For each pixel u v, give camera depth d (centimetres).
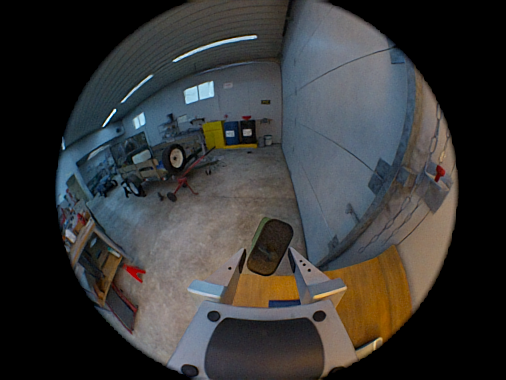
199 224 154.3
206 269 102.6
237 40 125.9
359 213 42.6
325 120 72.7
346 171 55.1
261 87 322.4
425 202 9.6
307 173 130.3
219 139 419.3
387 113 18.8
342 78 36.1
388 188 23.0
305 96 104.7
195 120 393.7
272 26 77.3
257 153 363.9
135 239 117.6
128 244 106.2
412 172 14.2
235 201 191.6
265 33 104.6
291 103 182.4
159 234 134.0
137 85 152.0
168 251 114.3
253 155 351.3
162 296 64.7
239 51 188.4
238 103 367.1
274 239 12.2
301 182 157.1
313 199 110.3
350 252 49.0
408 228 15.7
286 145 286.3
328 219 75.8
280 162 302.8
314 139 101.5
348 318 13.0
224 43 130.5
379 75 13.0
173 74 222.2
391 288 11.9
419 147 10.7
